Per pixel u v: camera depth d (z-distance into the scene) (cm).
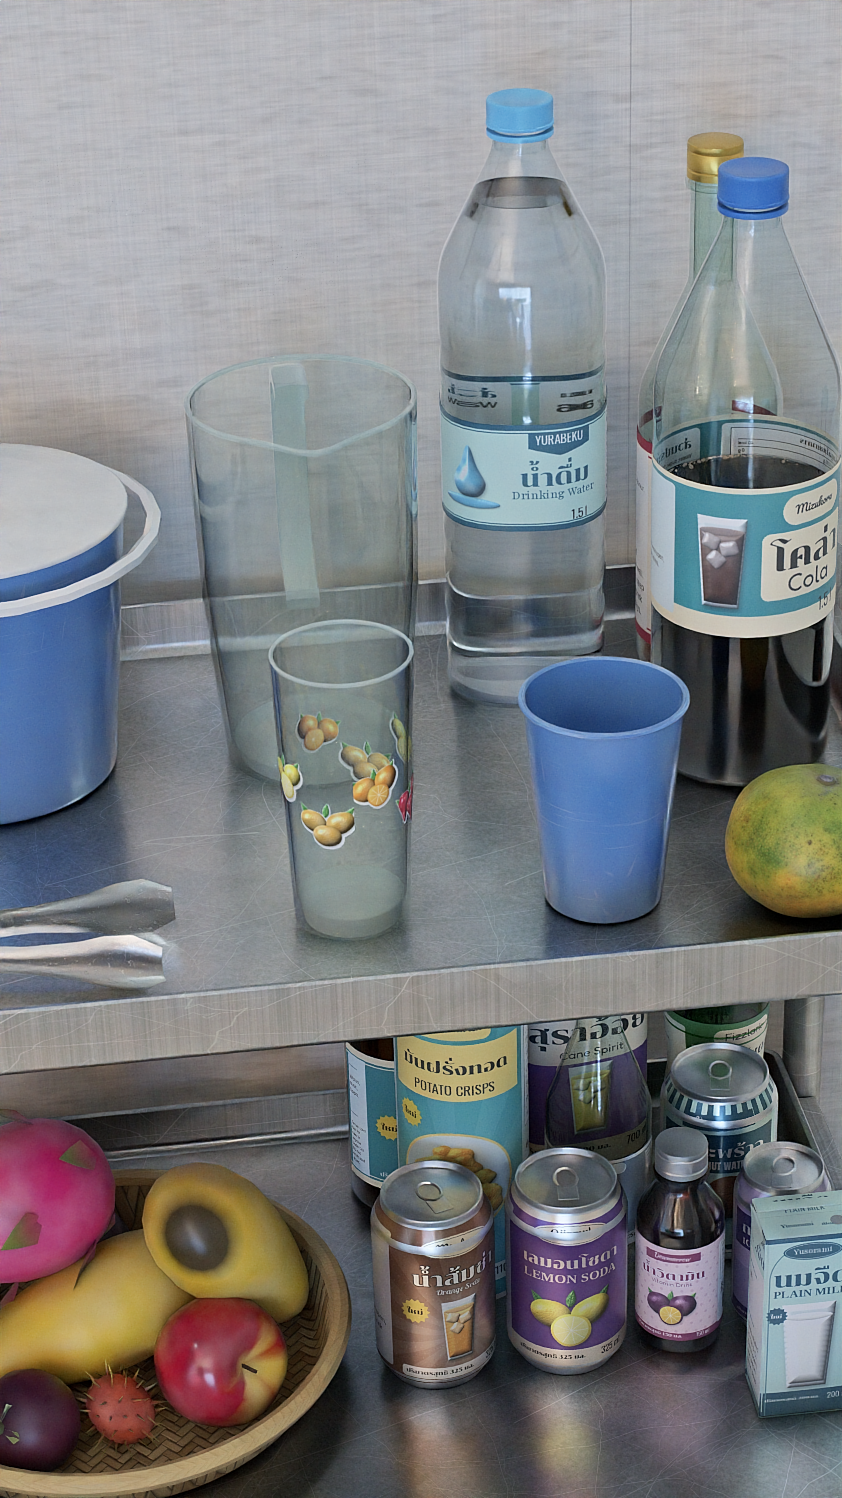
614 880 141.7
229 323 164.4
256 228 162.0
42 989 139.9
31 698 149.3
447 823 152.0
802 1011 184.4
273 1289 163.5
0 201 159.5
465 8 157.8
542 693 142.9
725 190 142.5
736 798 153.4
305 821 139.7
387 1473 160.0
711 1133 169.5
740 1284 167.5
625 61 160.3
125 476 156.5
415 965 140.7
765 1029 177.9
